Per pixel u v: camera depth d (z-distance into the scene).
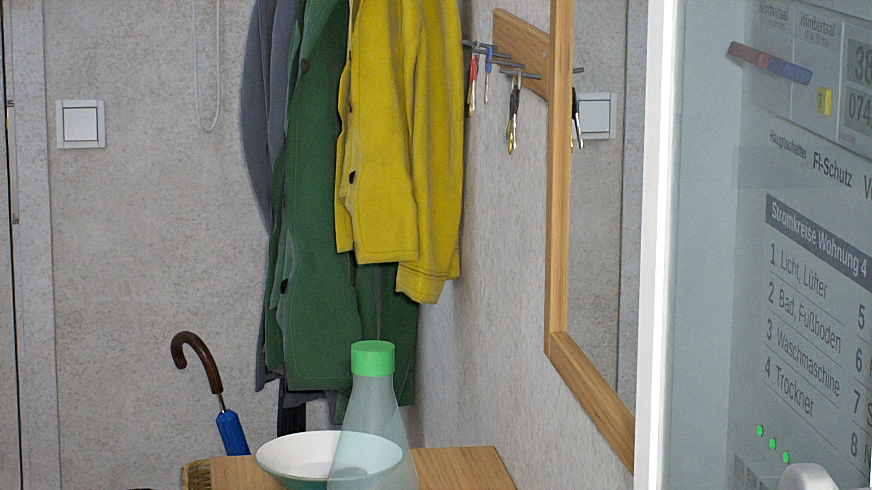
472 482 1.741
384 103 1.936
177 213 3.242
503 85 1.754
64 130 3.172
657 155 0.833
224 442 3.165
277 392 3.337
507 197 1.748
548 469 1.589
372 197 1.948
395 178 1.943
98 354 3.276
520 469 1.717
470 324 1.981
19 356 3.256
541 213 1.591
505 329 1.776
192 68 3.192
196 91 3.152
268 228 2.803
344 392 2.363
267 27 2.674
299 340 2.332
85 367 3.278
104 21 3.154
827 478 0.566
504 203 1.764
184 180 3.231
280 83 2.670
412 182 1.957
